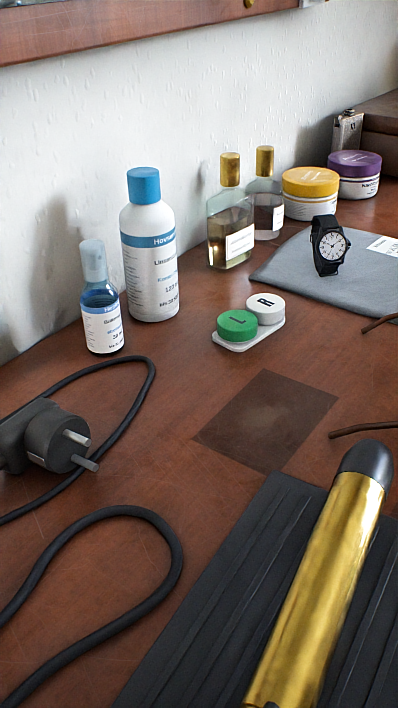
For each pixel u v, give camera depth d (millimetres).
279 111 666
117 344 445
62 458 339
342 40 737
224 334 448
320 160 797
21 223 421
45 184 427
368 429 348
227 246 538
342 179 686
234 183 519
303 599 226
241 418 387
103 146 462
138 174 429
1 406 403
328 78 739
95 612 278
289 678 205
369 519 254
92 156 456
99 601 282
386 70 886
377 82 872
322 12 674
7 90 378
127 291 482
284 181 642
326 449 362
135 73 465
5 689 250
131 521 321
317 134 764
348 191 690
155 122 502
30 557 304
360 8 749
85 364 441
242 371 429
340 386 412
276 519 316
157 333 473
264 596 279
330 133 796
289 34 632
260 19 579
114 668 256
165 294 473
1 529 319
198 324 483
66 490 340
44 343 465
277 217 592
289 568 291
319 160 795
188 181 568
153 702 241
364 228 631
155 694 243
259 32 585
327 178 638
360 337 461
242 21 557
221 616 272
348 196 693
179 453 362
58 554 305
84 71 423
